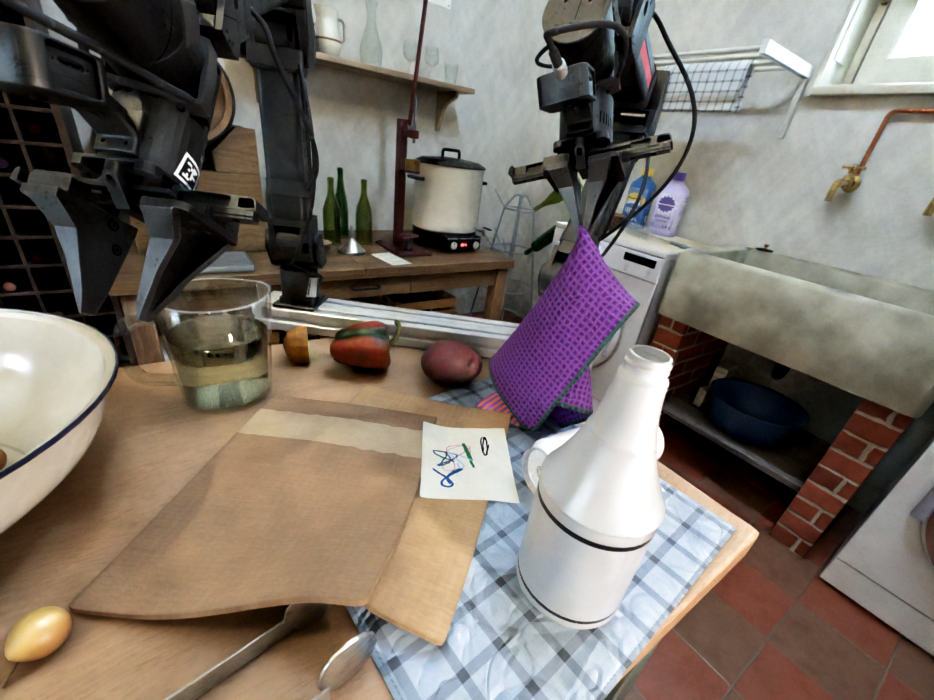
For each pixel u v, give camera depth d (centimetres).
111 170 26.0
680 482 47.7
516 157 268.9
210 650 27.1
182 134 28.3
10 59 19.3
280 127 54.6
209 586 29.2
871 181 145.4
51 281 145.1
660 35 194.3
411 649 28.5
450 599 31.2
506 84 241.8
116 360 35.7
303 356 58.5
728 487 168.3
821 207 157.7
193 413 48.0
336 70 191.0
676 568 37.0
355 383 57.9
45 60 19.9
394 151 222.7
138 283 127.2
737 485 170.1
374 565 29.4
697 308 149.0
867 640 117.1
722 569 38.0
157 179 26.8
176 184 28.3
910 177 137.6
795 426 159.5
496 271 213.1
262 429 46.2
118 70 26.2
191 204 27.3
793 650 111.9
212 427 46.2
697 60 156.6
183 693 23.9
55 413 40.1
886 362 110.5
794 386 175.4
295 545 32.5
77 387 40.7
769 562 137.2
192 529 34.1
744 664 107.1
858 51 157.1
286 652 27.6
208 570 30.7
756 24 164.0
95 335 39.7
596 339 43.3
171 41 25.3
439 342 57.5
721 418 162.5
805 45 153.2
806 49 153.2
